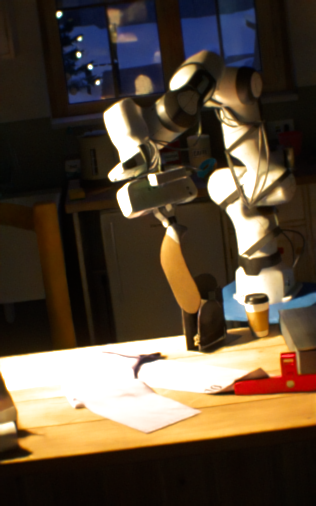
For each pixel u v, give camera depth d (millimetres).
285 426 2519
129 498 2539
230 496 2548
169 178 2763
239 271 3474
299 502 2558
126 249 4850
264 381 2702
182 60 5364
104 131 5050
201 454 2522
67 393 2856
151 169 2785
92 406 2742
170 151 5170
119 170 2772
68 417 2714
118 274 4829
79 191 4833
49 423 2691
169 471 2527
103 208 4780
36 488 2525
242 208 3393
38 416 2740
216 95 3188
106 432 2604
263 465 2533
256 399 2687
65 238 5419
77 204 4771
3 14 4871
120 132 2813
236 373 2854
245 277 3439
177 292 2840
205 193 4781
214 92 3065
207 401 2711
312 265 4898
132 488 2534
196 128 5319
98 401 2756
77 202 4786
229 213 3416
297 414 2574
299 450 2528
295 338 2843
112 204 4777
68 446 2552
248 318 3087
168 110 2809
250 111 3282
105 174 5036
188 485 2537
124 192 2764
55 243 3993
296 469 2538
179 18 5317
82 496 2534
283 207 4834
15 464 2509
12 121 5278
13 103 5258
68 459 2510
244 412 2622
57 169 5339
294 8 5203
